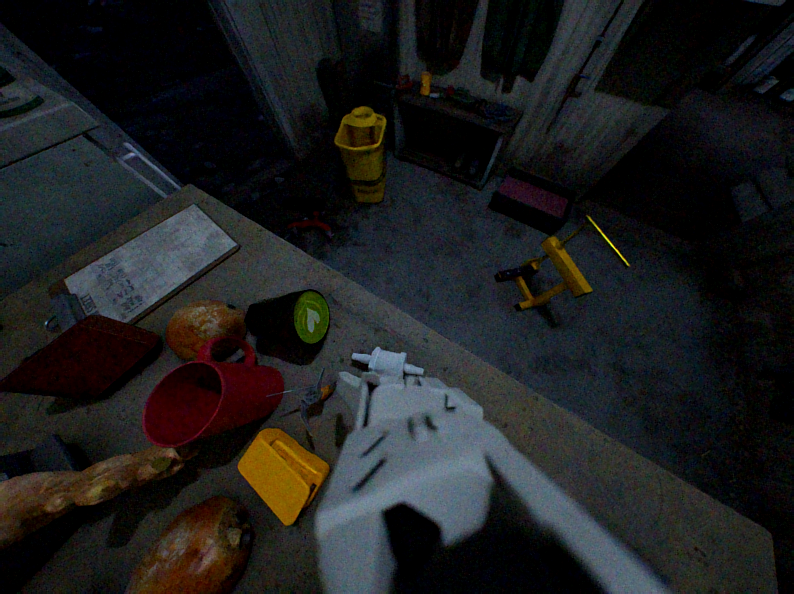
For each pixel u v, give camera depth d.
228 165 1.659
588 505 0.205
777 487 0.733
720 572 0.182
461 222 1.401
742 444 0.845
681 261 1.304
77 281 0.306
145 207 0.405
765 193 1.228
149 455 0.190
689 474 0.797
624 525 0.198
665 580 0.172
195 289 0.309
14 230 0.292
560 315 1.110
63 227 0.330
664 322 1.103
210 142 1.818
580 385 0.951
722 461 0.817
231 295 0.306
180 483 0.206
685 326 1.095
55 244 0.331
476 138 1.427
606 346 1.037
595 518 0.201
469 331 1.061
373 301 0.306
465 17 1.021
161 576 0.140
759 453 0.812
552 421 0.240
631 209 1.520
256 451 0.191
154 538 0.187
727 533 0.194
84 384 0.216
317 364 0.265
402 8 1.133
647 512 0.202
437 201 1.490
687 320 1.112
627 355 1.017
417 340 0.282
